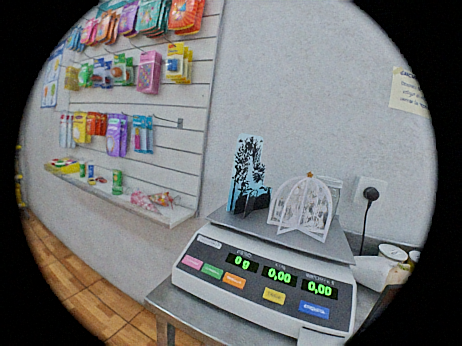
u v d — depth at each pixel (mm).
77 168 1096
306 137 626
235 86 703
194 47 732
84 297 1062
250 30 652
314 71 588
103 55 980
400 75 480
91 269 1331
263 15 625
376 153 545
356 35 517
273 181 690
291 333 273
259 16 631
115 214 1098
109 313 1007
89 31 872
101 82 906
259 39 644
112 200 797
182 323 291
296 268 340
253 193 507
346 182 592
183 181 834
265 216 512
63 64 1210
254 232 414
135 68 874
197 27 672
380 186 497
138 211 737
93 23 909
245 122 705
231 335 277
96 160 1085
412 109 480
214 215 473
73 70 1030
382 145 535
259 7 625
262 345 263
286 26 600
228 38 689
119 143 880
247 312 302
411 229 517
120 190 862
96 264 1297
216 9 673
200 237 412
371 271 395
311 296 295
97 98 1021
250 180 545
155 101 844
